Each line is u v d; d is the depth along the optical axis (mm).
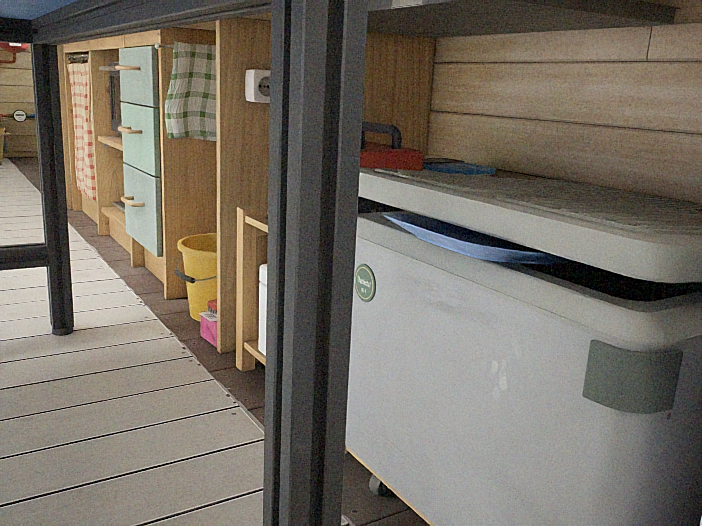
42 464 1067
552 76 1345
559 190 932
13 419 1200
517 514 692
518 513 691
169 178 1806
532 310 647
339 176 449
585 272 928
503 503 709
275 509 528
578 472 618
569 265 951
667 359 561
